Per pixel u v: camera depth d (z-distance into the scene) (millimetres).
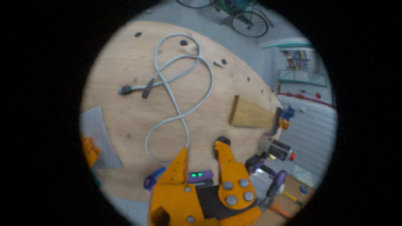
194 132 214
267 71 1841
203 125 222
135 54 93
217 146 100
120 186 120
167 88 146
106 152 93
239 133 309
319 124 480
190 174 230
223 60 195
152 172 180
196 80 180
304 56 1789
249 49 1317
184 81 168
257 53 1470
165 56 129
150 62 119
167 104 165
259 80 296
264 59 1664
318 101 1026
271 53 1834
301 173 485
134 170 150
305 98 1494
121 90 97
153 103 149
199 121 213
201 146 238
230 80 225
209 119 226
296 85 1853
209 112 220
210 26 810
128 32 52
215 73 197
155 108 154
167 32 105
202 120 216
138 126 143
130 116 128
